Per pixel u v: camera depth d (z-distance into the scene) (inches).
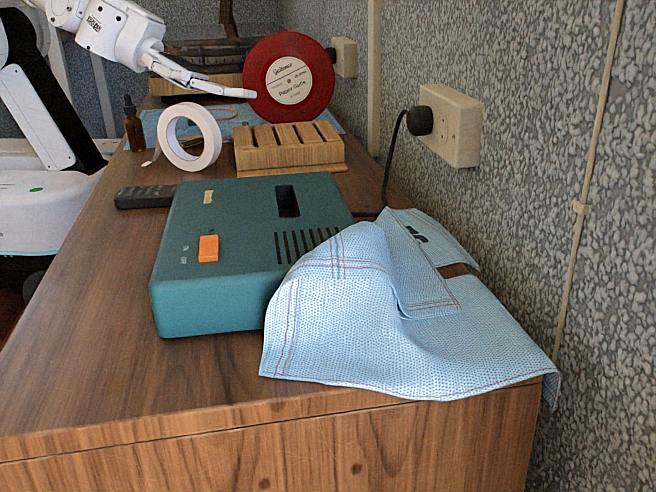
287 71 40.76
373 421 16.59
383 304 17.29
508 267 23.13
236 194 23.90
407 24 32.54
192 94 55.84
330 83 41.56
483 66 23.57
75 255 24.10
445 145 25.71
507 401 17.20
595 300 17.57
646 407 15.75
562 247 19.16
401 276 21.21
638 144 14.95
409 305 19.34
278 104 41.72
